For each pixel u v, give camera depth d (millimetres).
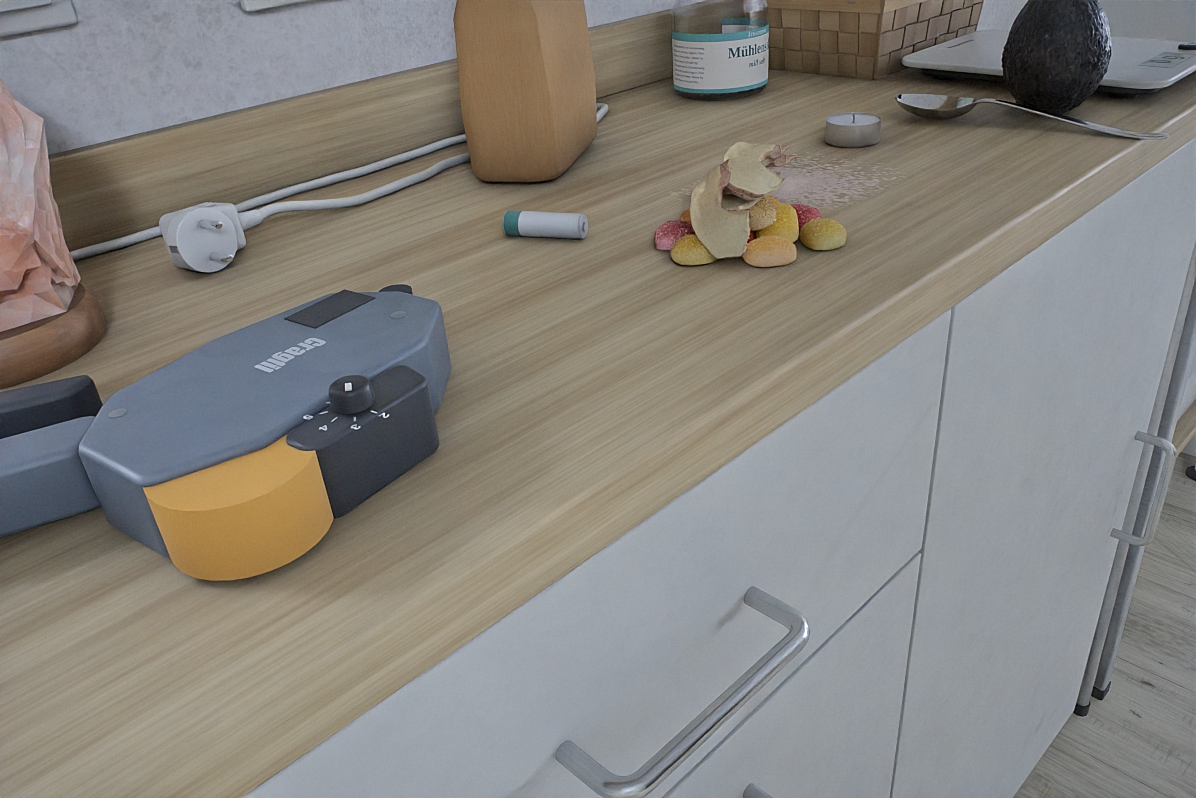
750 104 786
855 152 643
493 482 330
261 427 308
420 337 359
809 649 544
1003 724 954
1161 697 1319
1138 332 844
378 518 317
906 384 523
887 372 502
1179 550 1580
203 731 242
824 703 588
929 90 783
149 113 601
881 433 520
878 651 627
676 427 352
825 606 541
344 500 313
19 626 282
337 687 268
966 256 479
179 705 250
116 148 577
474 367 408
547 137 609
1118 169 604
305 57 662
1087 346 745
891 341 448
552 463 338
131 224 598
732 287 461
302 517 294
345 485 312
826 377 414
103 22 566
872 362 487
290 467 292
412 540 305
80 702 253
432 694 327
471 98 604
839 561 535
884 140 663
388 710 314
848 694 612
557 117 609
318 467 301
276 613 279
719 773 512
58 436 322
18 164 408
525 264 508
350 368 340
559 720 387
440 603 287
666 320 434
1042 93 665
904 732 725
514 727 367
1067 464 813
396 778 327
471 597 296
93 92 574
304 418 315
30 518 316
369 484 321
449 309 464
